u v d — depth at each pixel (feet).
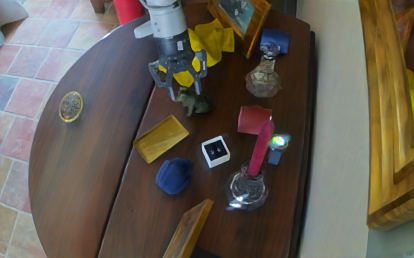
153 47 3.164
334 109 2.273
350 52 2.040
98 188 2.540
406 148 0.858
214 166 2.588
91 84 3.001
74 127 2.800
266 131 1.545
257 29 2.747
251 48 2.932
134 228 2.389
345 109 1.993
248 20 2.861
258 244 2.301
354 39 1.971
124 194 2.511
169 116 2.756
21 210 4.869
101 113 2.851
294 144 2.643
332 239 1.721
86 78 3.037
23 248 4.576
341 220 1.653
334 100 2.312
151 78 2.994
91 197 2.508
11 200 4.944
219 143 2.582
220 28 3.134
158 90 2.930
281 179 2.515
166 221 2.406
